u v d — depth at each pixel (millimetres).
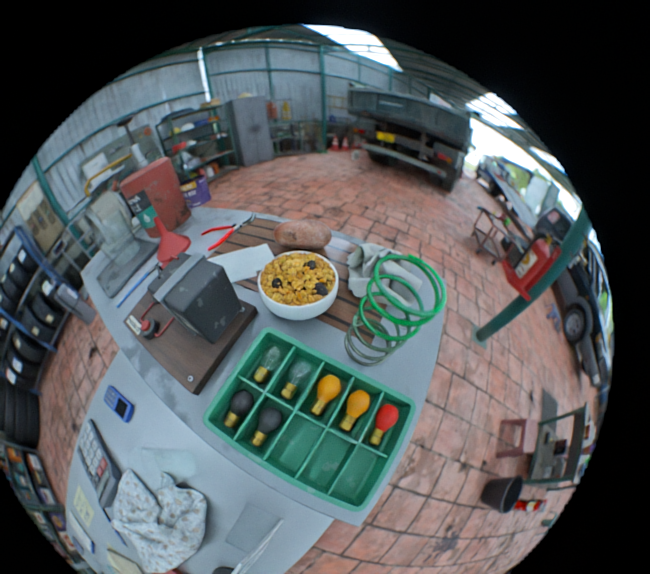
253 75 1105
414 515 668
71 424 936
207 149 2381
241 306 266
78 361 1243
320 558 603
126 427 296
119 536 149
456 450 808
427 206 2046
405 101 909
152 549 128
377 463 182
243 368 226
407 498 734
